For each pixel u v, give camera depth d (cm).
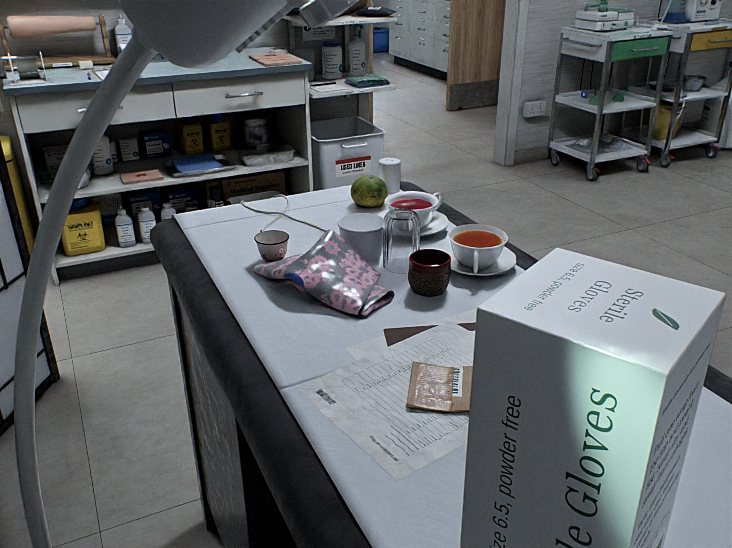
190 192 352.6
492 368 51.8
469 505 58.8
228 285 118.1
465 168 449.2
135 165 329.3
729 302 288.2
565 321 48.8
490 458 55.2
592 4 406.5
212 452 147.4
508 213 378.6
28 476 71.8
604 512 50.0
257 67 303.7
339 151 350.3
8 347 216.6
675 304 50.9
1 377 214.4
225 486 139.2
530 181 425.3
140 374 244.8
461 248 118.2
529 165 453.5
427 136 518.0
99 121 51.1
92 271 314.2
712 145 459.8
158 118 295.7
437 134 522.7
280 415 87.7
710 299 51.6
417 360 96.8
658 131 454.6
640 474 46.9
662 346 45.9
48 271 60.8
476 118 564.6
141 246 318.5
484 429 54.5
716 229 356.3
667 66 469.3
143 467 202.9
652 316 49.4
